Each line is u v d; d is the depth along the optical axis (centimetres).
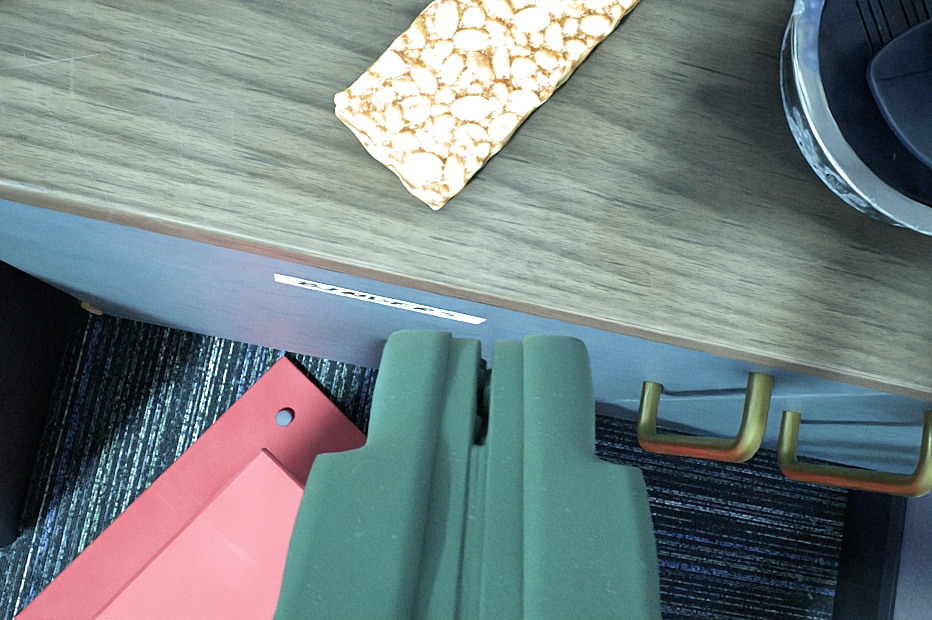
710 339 29.4
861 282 30.6
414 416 8.8
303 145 27.4
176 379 102.4
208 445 101.1
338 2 28.1
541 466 8.1
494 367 9.7
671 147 29.7
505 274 28.2
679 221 29.5
